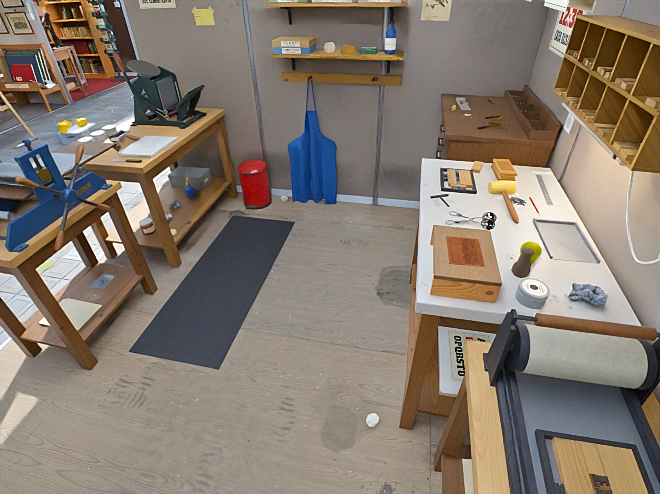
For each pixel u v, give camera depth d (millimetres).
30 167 1508
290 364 1961
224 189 3166
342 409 1755
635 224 1158
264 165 3085
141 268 2253
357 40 2500
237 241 2845
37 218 1566
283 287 2437
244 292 2398
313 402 1786
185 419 1723
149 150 2248
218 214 3175
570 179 1668
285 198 3300
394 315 2226
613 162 1323
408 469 1534
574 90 1409
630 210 1192
